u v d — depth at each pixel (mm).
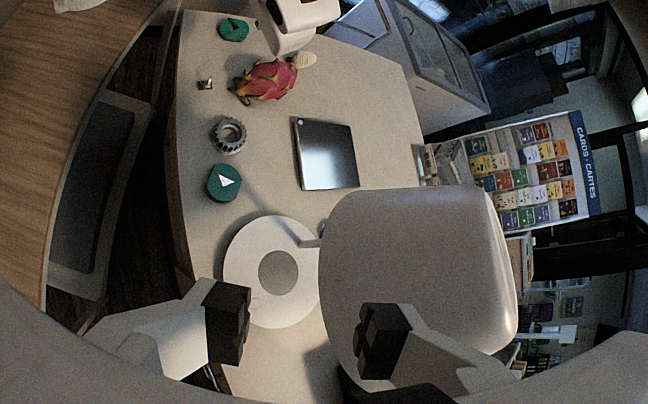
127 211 992
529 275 1555
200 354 53
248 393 364
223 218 401
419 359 54
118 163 866
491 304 126
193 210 373
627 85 1456
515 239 1580
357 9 1224
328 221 197
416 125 787
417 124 792
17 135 181
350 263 167
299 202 490
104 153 761
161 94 1140
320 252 180
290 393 410
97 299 705
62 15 207
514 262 1590
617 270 1060
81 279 702
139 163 1051
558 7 1001
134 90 1043
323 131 529
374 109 669
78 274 697
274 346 413
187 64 385
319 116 550
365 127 634
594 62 1532
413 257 151
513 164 1653
